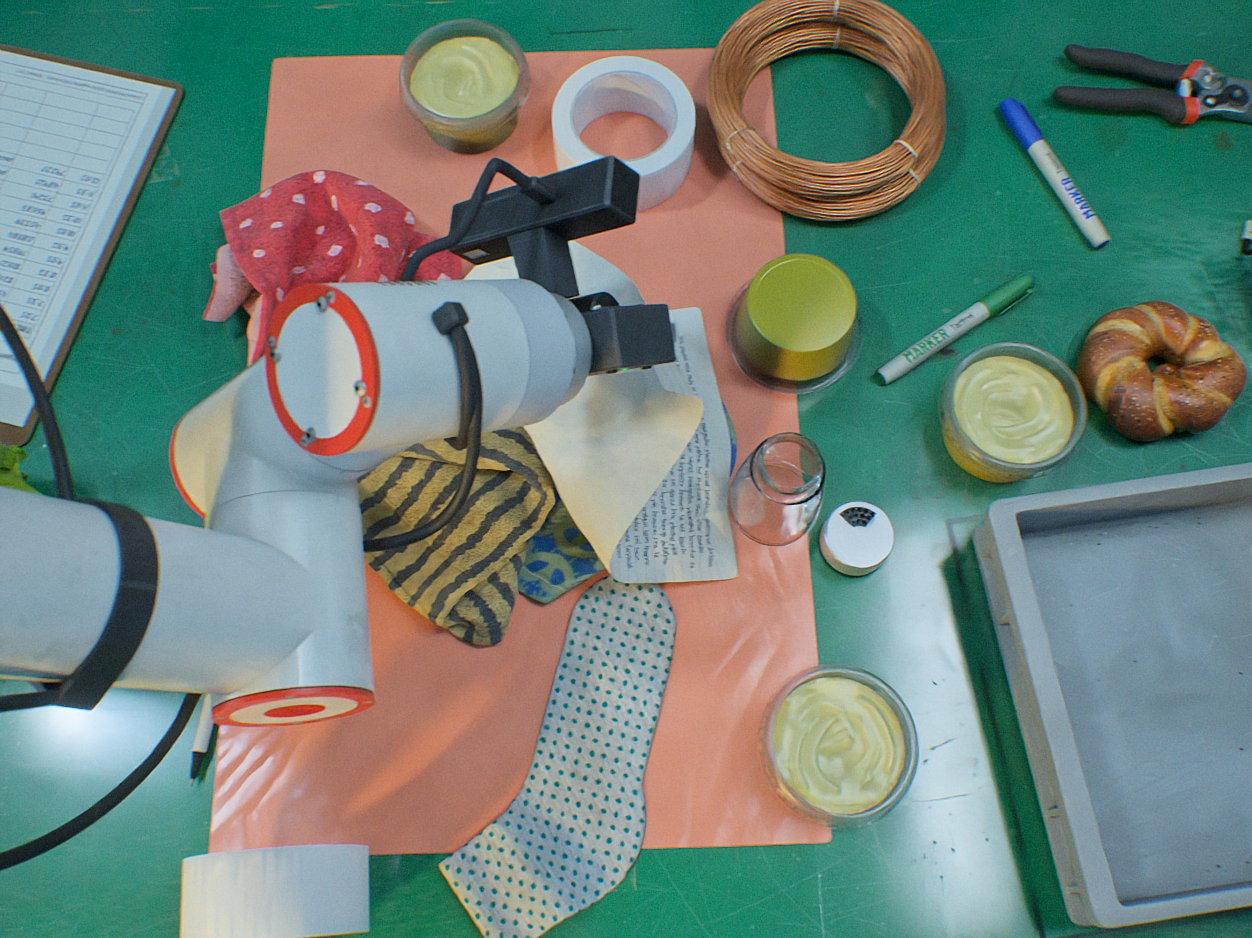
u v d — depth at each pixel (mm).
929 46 949
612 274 811
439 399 580
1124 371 866
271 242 883
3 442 886
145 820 799
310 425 577
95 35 1010
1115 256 934
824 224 945
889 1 1016
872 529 837
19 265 933
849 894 781
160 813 801
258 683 583
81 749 815
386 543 655
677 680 827
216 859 693
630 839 790
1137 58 972
